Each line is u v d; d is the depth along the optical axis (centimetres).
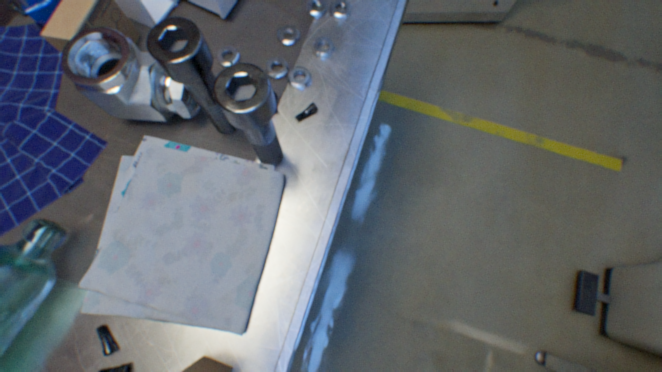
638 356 108.7
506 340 109.8
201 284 31.5
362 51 39.2
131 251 32.3
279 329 31.0
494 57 139.2
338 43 39.5
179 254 32.3
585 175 125.3
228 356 30.4
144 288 31.1
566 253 117.5
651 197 123.1
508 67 137.9
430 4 131.5
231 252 32.3
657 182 124.7
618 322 103.3
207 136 36.1
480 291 113.9
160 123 36.5
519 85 135.6
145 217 33.2
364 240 118.5
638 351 109.1
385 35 39.8
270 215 32.7
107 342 29.9
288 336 29.0
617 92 134.9
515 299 113.3
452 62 138.4
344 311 112.0
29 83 37.6
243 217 33.2
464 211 121.4
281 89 37.7
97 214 33.7
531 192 123.5
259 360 30.3
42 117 35.4
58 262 32.4
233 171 34.5
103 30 29.8
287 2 40.9
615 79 136.5
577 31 142.8
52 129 35.7
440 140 129.0
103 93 29.6
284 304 31.6
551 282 114.8
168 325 31.0
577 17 144.8
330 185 34.8
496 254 117.3
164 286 31.3
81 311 30.8
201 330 30.9
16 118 35.6
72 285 32.0
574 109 132.8
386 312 112.0
